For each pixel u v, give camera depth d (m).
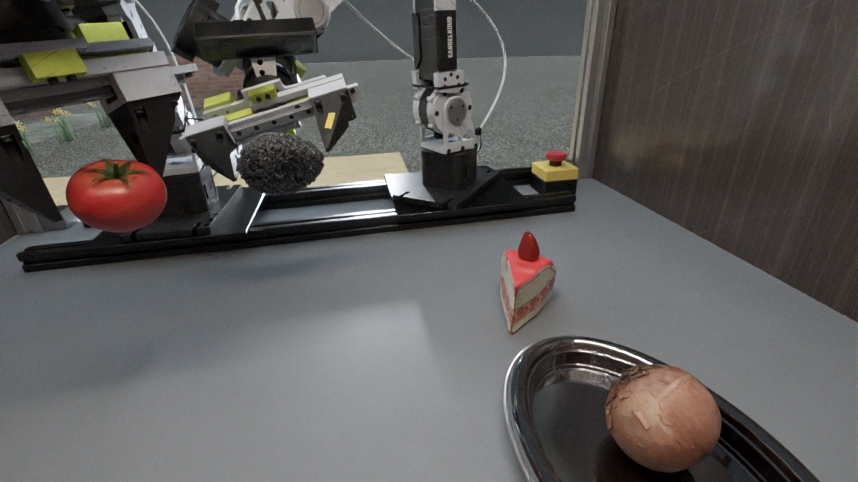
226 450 0.334
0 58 0.241
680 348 0.422
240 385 0.397
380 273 0.576
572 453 0.320
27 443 0.346
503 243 0.646
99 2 0.430
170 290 0.555
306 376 0.404
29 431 0.357
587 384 0.382
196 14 0.456
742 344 0.424
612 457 0.316
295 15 0.504
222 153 0.426
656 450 0.275
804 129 0.480
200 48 0.436
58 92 0.272
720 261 0.574
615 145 0.825
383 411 0.363
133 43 0.302
